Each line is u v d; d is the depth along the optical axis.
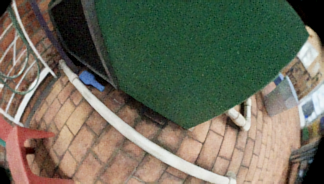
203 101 0.222
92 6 0.144
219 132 0.459
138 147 0.404
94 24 0.185
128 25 0.165
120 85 0.464
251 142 0.417
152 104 0.420
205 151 0.407
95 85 0.481
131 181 0.315
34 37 0.258
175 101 0.296
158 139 0.430
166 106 0.358
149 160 0.377
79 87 0.458
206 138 0.442
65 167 0.271
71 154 0.324
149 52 0.198
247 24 0.064
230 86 0.146
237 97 0.151
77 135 0.382
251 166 0.325
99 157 0.352
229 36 0.091
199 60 0.149
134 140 0.369
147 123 0.464
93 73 0.583
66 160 0.296
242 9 0.055
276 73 0.068
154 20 0.133
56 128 0.368
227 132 0.459
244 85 0.125
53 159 0.266
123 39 0.205
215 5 0.072
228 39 0.095
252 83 0.111
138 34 0.173
